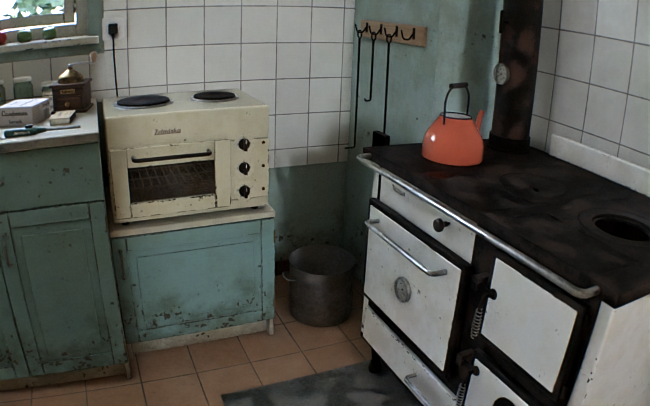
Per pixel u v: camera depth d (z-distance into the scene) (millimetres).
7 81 1735
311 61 2204
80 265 1522
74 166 1414
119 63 1894
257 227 1843
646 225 1095
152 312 1796
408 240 1419
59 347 1579
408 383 1444
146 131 1588
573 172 1455
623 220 1140
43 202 1409
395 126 2028
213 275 1843
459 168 1429
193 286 1826
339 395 1734
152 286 1763
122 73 1912
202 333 1968
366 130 2244
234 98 1799
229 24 2011
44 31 1736
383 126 2013
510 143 1603
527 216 1118
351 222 2482
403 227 1440
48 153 1370
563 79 1571
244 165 1735
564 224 1082
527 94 1551
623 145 1390
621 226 1307
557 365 952
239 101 1772
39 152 1358
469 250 1226
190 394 1700
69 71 1617
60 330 1562
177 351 1918
